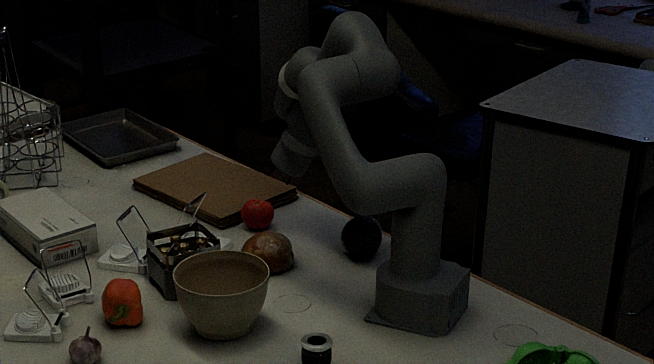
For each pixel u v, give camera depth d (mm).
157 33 4168
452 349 1721
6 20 5721
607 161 2428
